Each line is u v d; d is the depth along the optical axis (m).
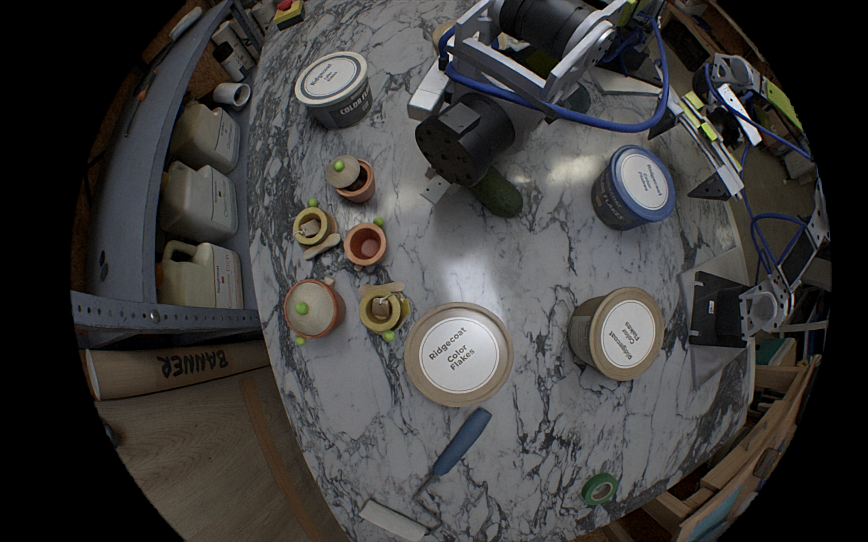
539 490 0.385
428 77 0.257
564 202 0.441
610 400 0.404
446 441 0.397
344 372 0.408
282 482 0.774
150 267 0.268
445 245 0.432
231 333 0.611
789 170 1.153
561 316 0.420
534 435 0.398
